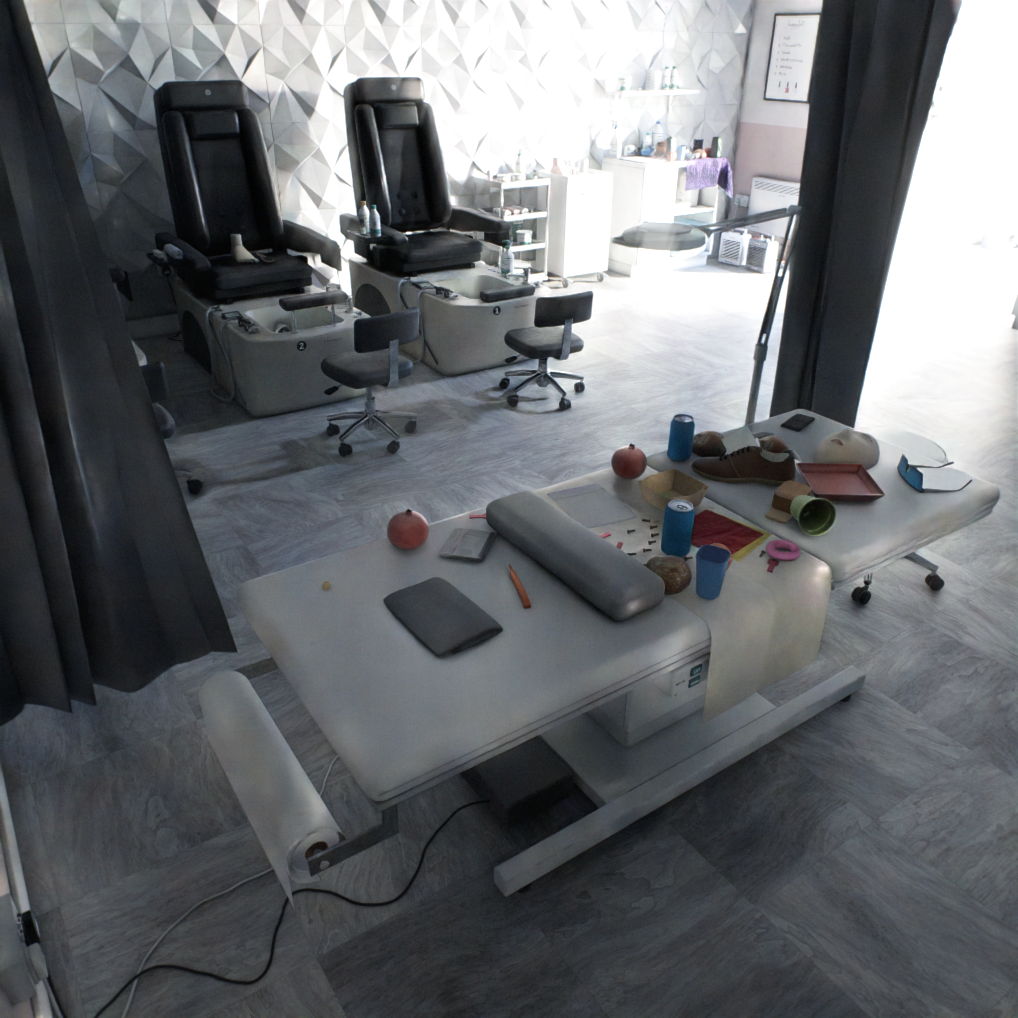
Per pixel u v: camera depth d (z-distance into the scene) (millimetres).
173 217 4682
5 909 1377
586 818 1952
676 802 2086
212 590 2216
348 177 5601
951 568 3025
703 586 1750
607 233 6399
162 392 3119
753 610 1763
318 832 1437
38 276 1672
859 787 2130
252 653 2581
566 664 1584
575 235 6241
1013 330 5570
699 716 2253
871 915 1815
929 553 3114
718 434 2385
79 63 4526
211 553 3080
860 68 2636
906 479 2247
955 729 2312
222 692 1733
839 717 2352
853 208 2847
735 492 2193
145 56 4684
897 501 2156
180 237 4667
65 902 1828
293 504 3408
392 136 5074
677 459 2335
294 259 4608
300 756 2212
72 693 2166
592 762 2107
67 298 1815
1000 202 7967
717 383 4648
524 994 1661
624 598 1664
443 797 2096
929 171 7152
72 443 1835
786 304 3127
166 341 5231
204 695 1756
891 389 4591
